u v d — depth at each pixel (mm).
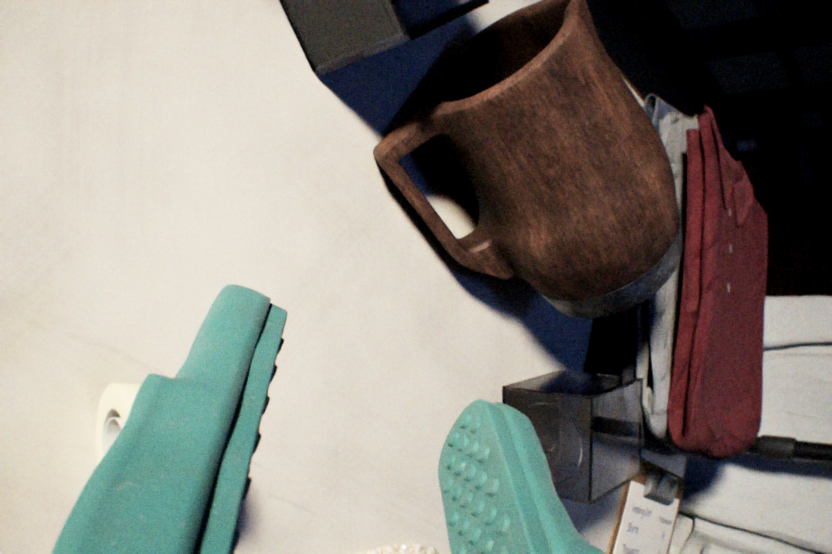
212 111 306
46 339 251
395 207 395
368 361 382
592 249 368
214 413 68
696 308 525
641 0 2027
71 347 260
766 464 852
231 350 82
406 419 404
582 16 336
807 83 2161
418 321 410
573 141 339
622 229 362
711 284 512
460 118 344
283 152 337
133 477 54
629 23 2235
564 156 342
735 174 656
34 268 247
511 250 397
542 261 385
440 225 391
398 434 400
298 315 346
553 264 383
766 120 2899
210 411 68
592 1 2037
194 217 302
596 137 341
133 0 272
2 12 228
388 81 389
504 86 323
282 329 96
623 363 539
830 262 2711
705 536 869
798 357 851
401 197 398
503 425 105
